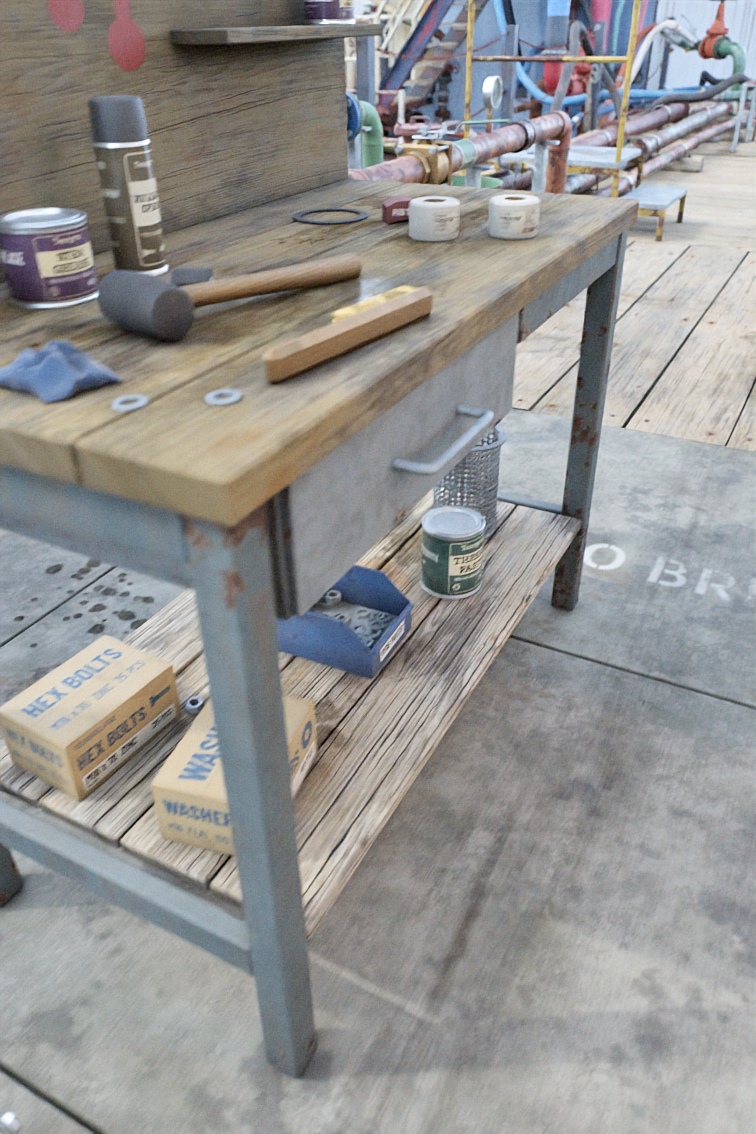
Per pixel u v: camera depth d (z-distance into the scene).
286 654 1.424
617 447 2.640
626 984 1.186
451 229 1.238
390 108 11.942
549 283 1.162
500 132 3.121
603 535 2.199
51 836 1.119
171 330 0.860
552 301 1.240
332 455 0.759
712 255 4.670
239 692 0.744
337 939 1.250
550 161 3.784
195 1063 1.105
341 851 1.087
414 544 1.712
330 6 1.418
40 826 1.133
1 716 1.168
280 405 0.729
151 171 1.054
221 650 0.727
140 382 0.780
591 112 9.562
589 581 2.023
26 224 0.937
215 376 0.791
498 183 3.754
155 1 1.189
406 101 12.342
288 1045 1.044
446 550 1.498
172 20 1.225
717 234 5.099
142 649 1.441
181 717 1.299
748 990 1.176
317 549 0.777
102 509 0.718
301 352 0.776
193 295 0.912
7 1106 1.065
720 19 10.216
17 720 1.153
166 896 1.040
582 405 1.669
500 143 3.088
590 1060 1.101
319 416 0.711
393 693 1.338
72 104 1.111
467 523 1.525
